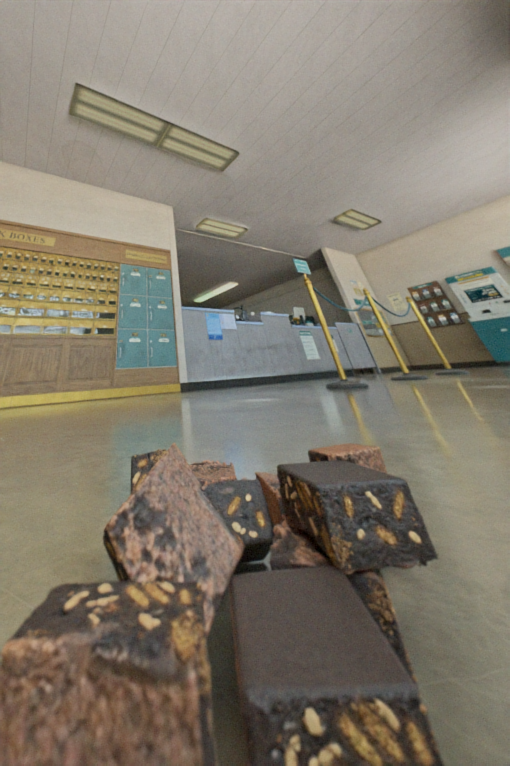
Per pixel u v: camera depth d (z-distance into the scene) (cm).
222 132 352.1
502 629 15.5
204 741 7.6
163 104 311.2
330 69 286.7
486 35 266.0
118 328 330.1
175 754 7.3
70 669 8.5
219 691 13.4
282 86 300.5
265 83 296.2
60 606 10.3
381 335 611.2
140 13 233.0
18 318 284.3
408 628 15.9
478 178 476.2
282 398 160.1
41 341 282.6
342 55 274.6
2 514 34.2
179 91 298.4
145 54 262.5
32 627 9.4
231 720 12.2
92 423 109.9
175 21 239.9
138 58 265.3
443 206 555.0
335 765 9.1
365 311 632.7
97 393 281.8
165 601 10.1
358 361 523.7
